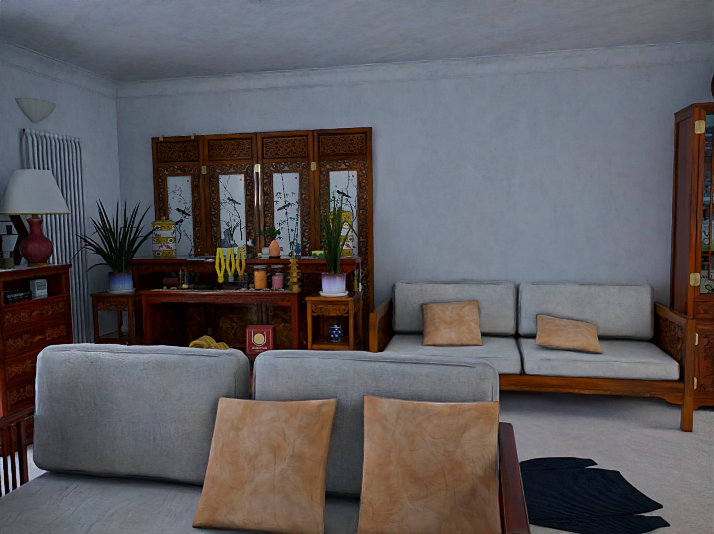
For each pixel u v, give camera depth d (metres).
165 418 2.045
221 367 2.036
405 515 1.679
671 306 4.255
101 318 4.930
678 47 4.081
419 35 3.812
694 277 3.894
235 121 4.902
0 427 2.066
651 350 3.879
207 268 4.532
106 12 3.302
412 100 4.581
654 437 3.531
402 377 1.897
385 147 4.656
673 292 4.236
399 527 1.675
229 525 1.760
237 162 4.872
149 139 5.081
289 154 4.785
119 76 4.779
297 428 1.836
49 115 4.329
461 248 4.596
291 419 1.857
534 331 4.289
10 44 3.839
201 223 4.983
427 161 4.596
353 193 4.701
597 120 4.311
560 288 4.250
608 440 3.496
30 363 3.593
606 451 3.335
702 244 3.918
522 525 1.327
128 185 5.160
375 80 4.610
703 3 3.304
